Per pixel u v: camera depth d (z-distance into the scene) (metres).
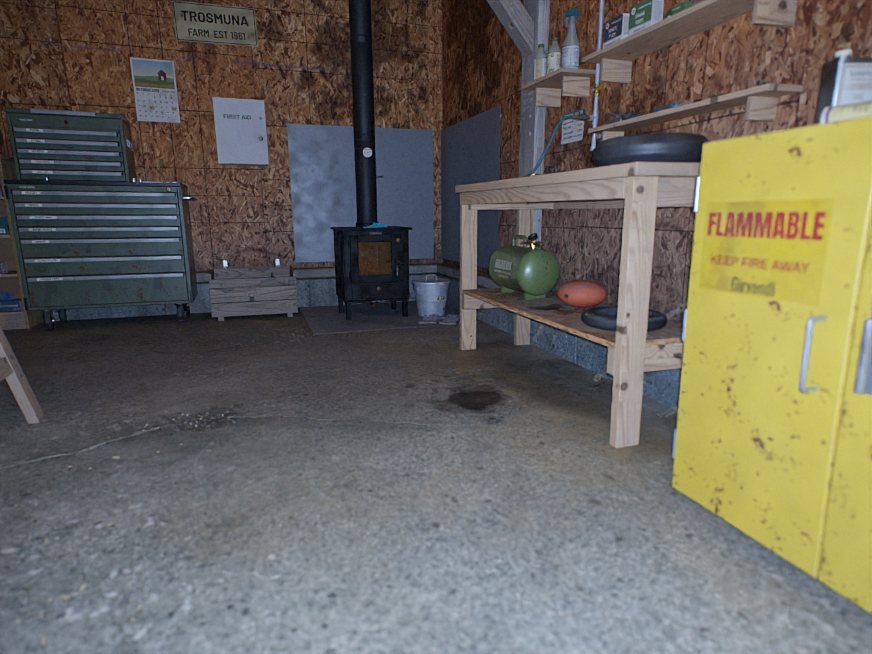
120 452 1.849
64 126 3.627
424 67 4.683
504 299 2.730
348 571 1.227
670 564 1.248
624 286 1.746
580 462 1.746
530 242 2.688
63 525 1.426
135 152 4.157
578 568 1.233
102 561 1.277
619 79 2.480
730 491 1.322
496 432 1.984
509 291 2.955
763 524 1.244
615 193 1.750
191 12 4.097
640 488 1.584
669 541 1.333
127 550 1.316
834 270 1.055
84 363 2.941
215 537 1.361
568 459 1.767
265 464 1.747
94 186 3.611
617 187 1.739
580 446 1.864
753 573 1.220
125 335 3.602
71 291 3.687
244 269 4.403
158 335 3.595
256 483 1.626
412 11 4.569
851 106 1.199
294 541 1.340
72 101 3.984
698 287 1.367
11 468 1.747
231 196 4.413
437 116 4.796
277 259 4.609
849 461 1.056
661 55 2.319
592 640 1.031
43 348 3.273
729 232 1.270
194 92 4.200
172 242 3.813
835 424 1.076
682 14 1.936
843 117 1.206
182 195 3.779
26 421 2.135
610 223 2.707
